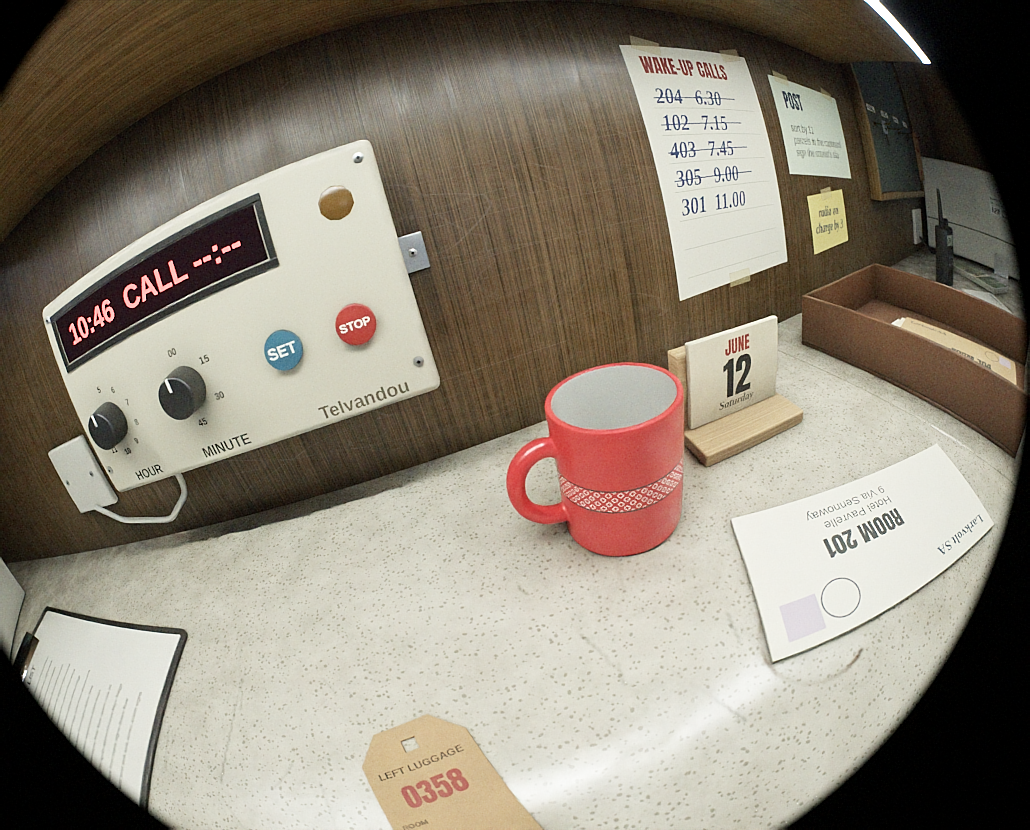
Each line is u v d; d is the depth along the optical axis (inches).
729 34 12.38
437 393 14.76
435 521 12.29
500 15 10.86
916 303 12.93
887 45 6.86
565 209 13.72
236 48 8.28
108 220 9.79
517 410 15.70
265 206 8.65
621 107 12.87
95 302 7.92
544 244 13.96
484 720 6.03
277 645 8.43
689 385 11.60
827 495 7.82
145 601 9.94
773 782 2.51
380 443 14.86
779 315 17.74
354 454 14.76
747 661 5.32
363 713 6.46
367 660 7.88
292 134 10.91
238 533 13.47
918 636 2.89
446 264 13.45
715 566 7.85
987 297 10.00
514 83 11.90
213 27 6.47
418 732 5.90
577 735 5.26
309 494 14.85
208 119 9.88
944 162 14.41
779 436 10.88
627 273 15.00
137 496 13.06
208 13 5.69
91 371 8.41
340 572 10.91
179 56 6.88
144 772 3.21
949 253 12.88
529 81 11.96
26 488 10.99
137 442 9.39
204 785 3.75
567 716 5.73
